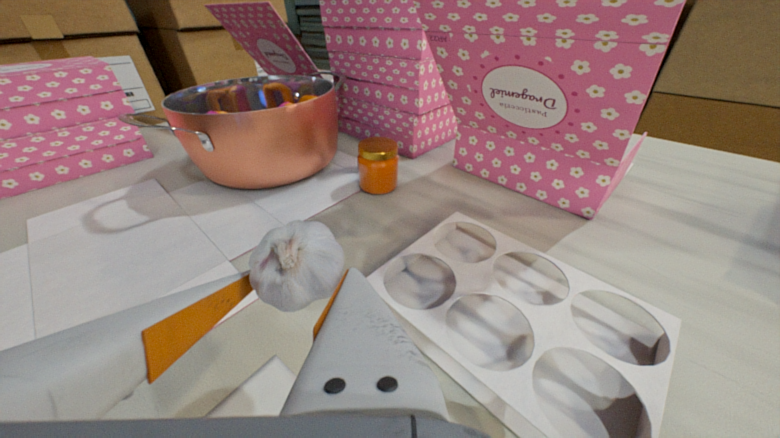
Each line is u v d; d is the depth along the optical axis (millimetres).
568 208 375
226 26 614
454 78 353
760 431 182
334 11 476
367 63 484
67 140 448
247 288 152
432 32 309
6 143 406
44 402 62
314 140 414
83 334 82
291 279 135
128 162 516
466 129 435
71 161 463
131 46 710
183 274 296
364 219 373
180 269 302
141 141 517
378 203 402
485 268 263
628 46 205
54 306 265
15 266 308
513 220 367
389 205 398
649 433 165
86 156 473
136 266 306
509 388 180
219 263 308
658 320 217
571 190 362
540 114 317
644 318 250
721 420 187
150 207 398
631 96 235
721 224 354
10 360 68
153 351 90
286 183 430
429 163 502
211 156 377
